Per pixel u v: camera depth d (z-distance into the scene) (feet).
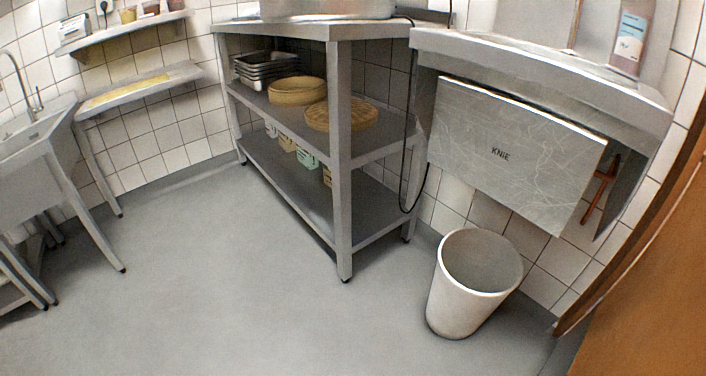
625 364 0.932
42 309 2.264
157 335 2.563
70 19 1.951
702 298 0.596
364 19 2.054
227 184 5.106
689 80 1.026
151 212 4.330
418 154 3.166
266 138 5.252
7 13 1.309
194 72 3.520
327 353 2.707
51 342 1.949
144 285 3.101
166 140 4.443
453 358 2.658
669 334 0.710
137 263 3.383
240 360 2.528
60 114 2.542
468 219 3.287
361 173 4.338
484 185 1.581
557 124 1.106
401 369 2.577
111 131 3.602
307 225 4.314
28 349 1.682
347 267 3.277
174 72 3.722
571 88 0.968
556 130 1.121
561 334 2.637
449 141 1.664
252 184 5.129
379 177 4.381
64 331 2.163
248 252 3.803
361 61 3.660
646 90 0.974
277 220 4.373
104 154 3.659
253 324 2.913
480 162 1.544
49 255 3.093
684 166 1.246
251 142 5.119
